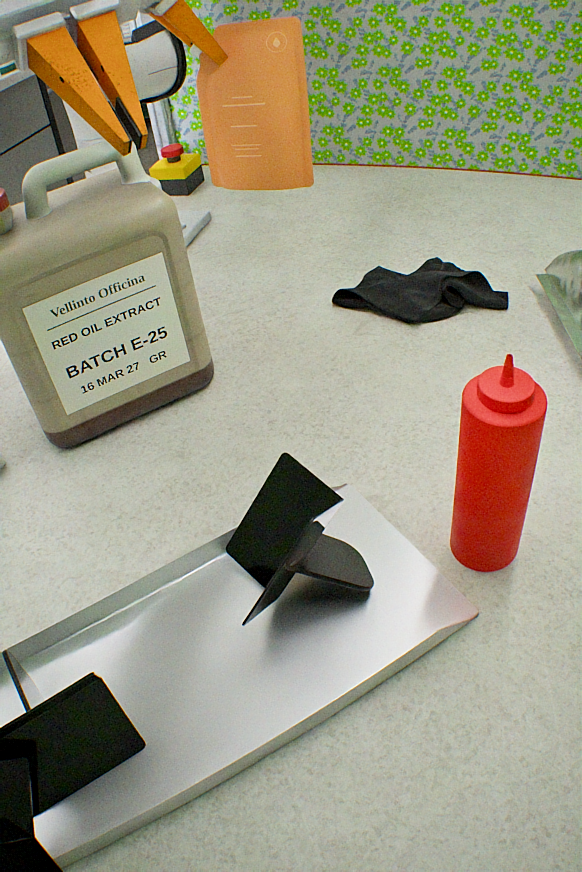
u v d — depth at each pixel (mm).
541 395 409
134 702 453
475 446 420
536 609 469
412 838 361
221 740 425
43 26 349
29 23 347
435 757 399
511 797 370
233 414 675
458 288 743
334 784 395
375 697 437
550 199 959
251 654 473
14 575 553
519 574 494
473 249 864
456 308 750
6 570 558
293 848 366
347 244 911
